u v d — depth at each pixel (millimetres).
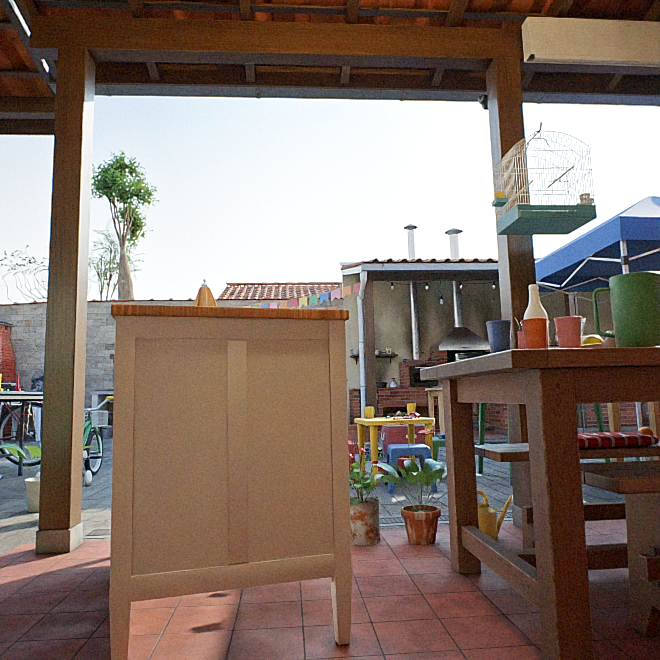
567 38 2792
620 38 2816
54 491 2398
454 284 10899
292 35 2778
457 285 10875
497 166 2543
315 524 1440
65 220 2551
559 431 1301
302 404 1470
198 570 1335
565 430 1302
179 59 2793
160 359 1376
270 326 1466
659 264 6207
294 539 1419
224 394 1412
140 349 1364
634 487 1246
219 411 1403
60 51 2653
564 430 1302
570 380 1319
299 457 1450
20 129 3643
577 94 3350
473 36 2857
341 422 1490
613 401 1352
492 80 2863
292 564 1405
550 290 6250
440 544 2367
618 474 1319
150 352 1370
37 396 4766
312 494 1448
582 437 2022
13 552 2391
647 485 1249
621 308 1488
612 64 2868
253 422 1425
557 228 2485
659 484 1251
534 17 2792
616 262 6099
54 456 2417
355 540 2397
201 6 2803
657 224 4204
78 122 2615
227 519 1375
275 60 2823
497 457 1905
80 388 2538
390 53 2808
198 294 7607
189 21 2745
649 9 2916
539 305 1940
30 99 3327
